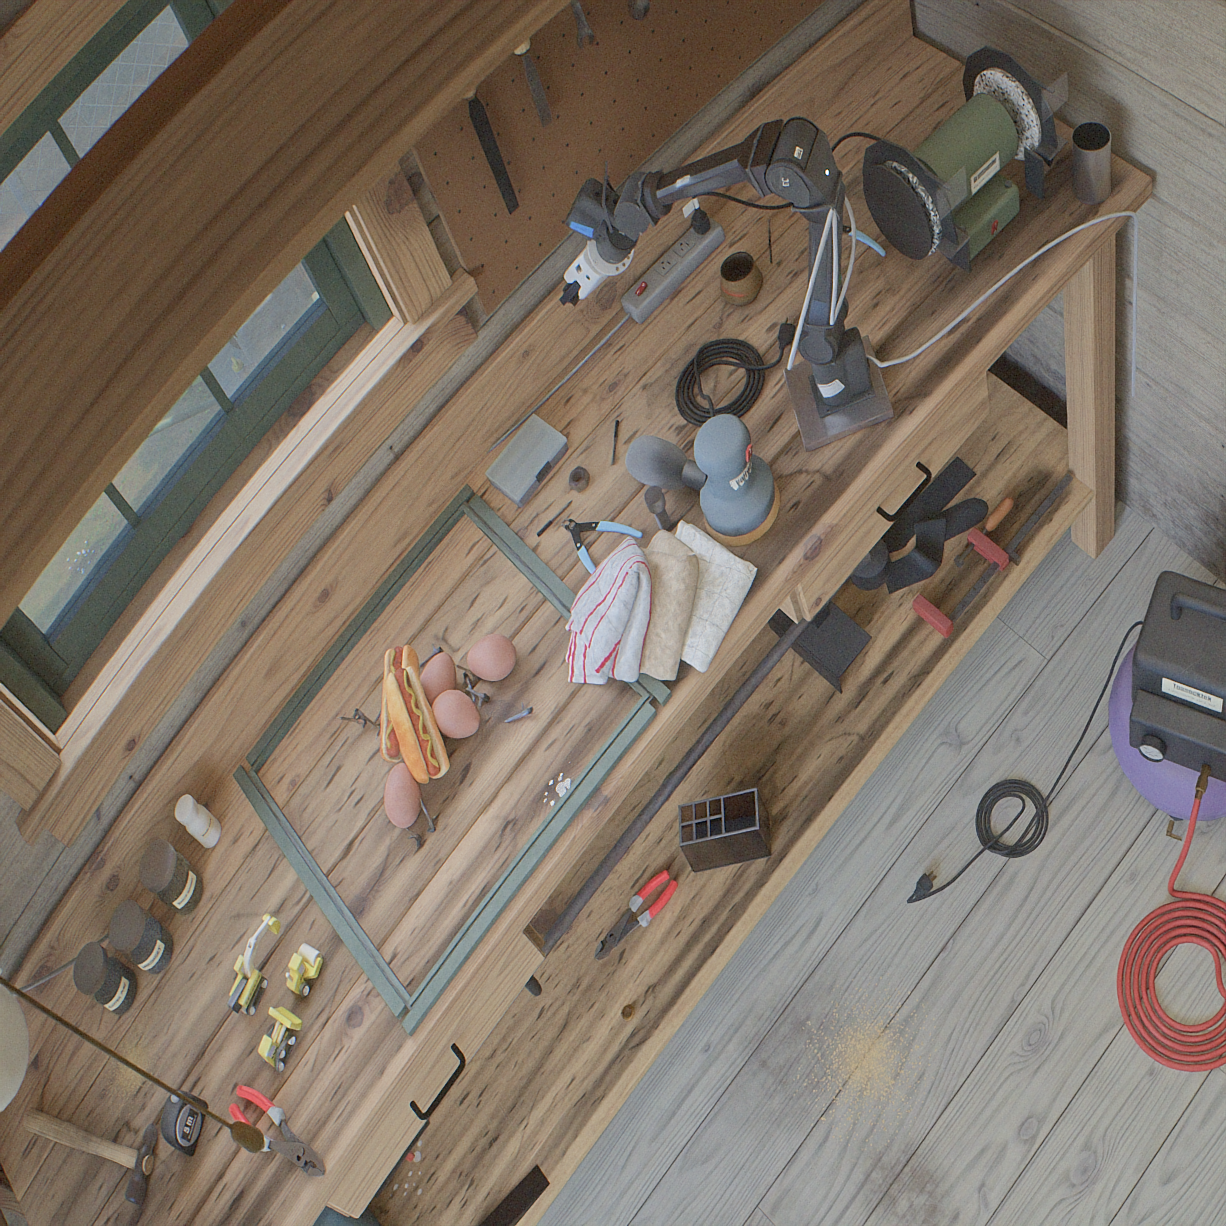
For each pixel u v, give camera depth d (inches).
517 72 65.22
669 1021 95.11
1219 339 93.92
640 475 75.06
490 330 75.38
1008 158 80.10
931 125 87.22
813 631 102.87
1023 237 83.33
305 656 73.51
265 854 70.28
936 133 77.50
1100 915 106.64
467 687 73.38
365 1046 66.51
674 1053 103.44
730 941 96.99
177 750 67.45
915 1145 101.01
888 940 106.19
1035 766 110.81
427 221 66.61
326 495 69.90
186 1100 26.33
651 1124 101.64
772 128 63.40
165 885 66.06
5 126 40.79
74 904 64.78
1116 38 78.98
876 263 82.89
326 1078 65.94
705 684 73.62
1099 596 116.06
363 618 74.72
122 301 15.94
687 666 73.35
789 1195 99.86
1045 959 105.54
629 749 71.76
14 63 39.60
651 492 74.19
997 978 105.10
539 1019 95.24
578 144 72.13
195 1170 64.26
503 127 66.64
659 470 74.55
